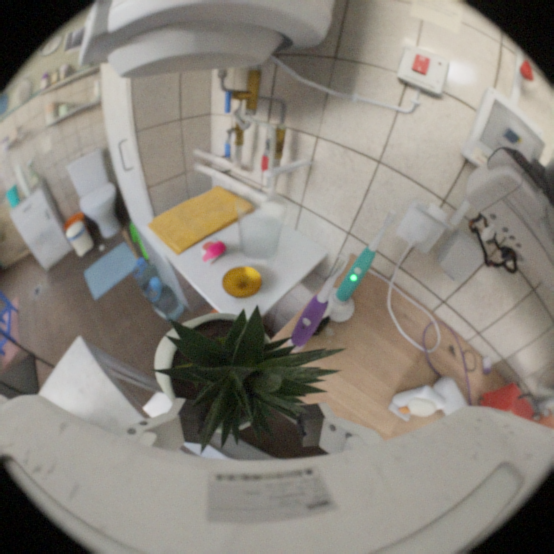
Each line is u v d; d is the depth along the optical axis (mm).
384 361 353
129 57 94
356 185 419
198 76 393
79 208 1405
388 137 305
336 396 306
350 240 521
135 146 432
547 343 175
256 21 98
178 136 515
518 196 82
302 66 290
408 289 475
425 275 419
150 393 877
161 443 57
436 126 225
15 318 755
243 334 112
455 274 320
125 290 1239
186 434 69
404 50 140
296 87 338
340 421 73
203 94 459
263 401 112
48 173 868
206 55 137
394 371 341
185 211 596
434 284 412
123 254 1428
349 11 126
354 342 374
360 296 446
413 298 464
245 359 122
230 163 541
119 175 749
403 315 427
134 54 92
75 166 1021
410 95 216
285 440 846
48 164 815
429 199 323
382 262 490
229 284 456
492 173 96
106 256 1388
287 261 543
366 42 177
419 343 384
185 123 498
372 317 415
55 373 248
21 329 744
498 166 88
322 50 237
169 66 151
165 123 447
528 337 233
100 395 267
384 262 486
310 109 362
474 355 368
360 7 105
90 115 895
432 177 293
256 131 491
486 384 312
